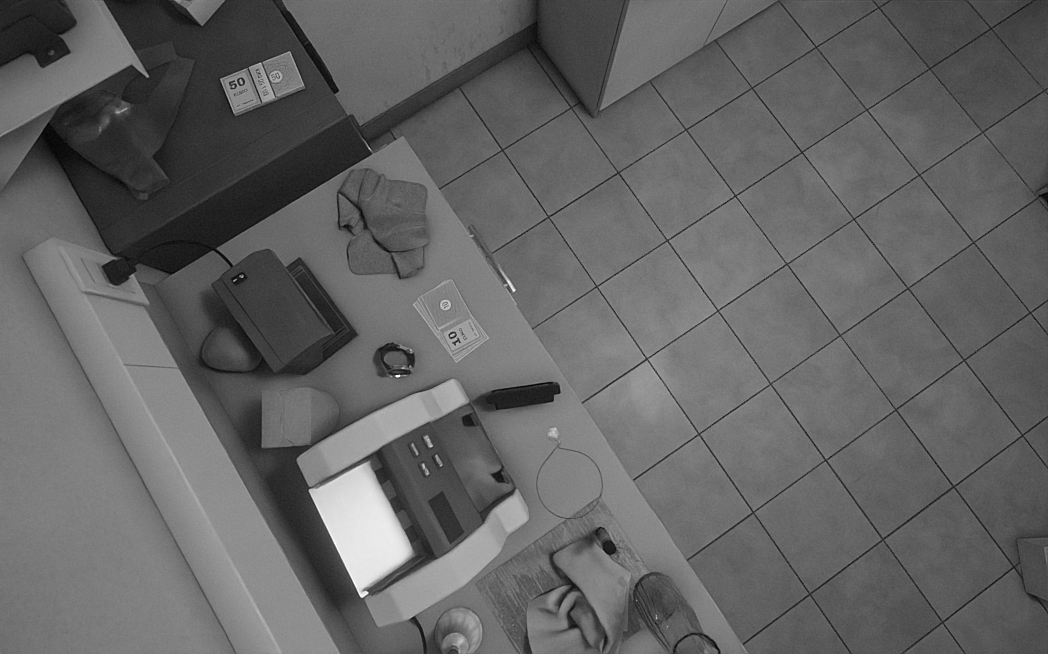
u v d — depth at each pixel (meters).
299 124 0.897
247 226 1.015
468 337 0.893
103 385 0.653
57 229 0.779
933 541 1.712
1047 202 1.885
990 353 1.804
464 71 1.871
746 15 1.861
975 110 1.935
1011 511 1.728
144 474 0.638
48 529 0.496
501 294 0.907
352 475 0.720
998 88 1.948
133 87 0.905
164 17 0.925
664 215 1.869
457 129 1.912
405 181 0.934
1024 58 1.967
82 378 0.648
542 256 1.844
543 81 1.941
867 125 1.924
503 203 1.872
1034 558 1.656
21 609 0.435
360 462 0.693
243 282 0.787
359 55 1.519
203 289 0.905
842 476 1.741
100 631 0.483
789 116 1.927
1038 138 1.920
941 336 1.811
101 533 0.544
